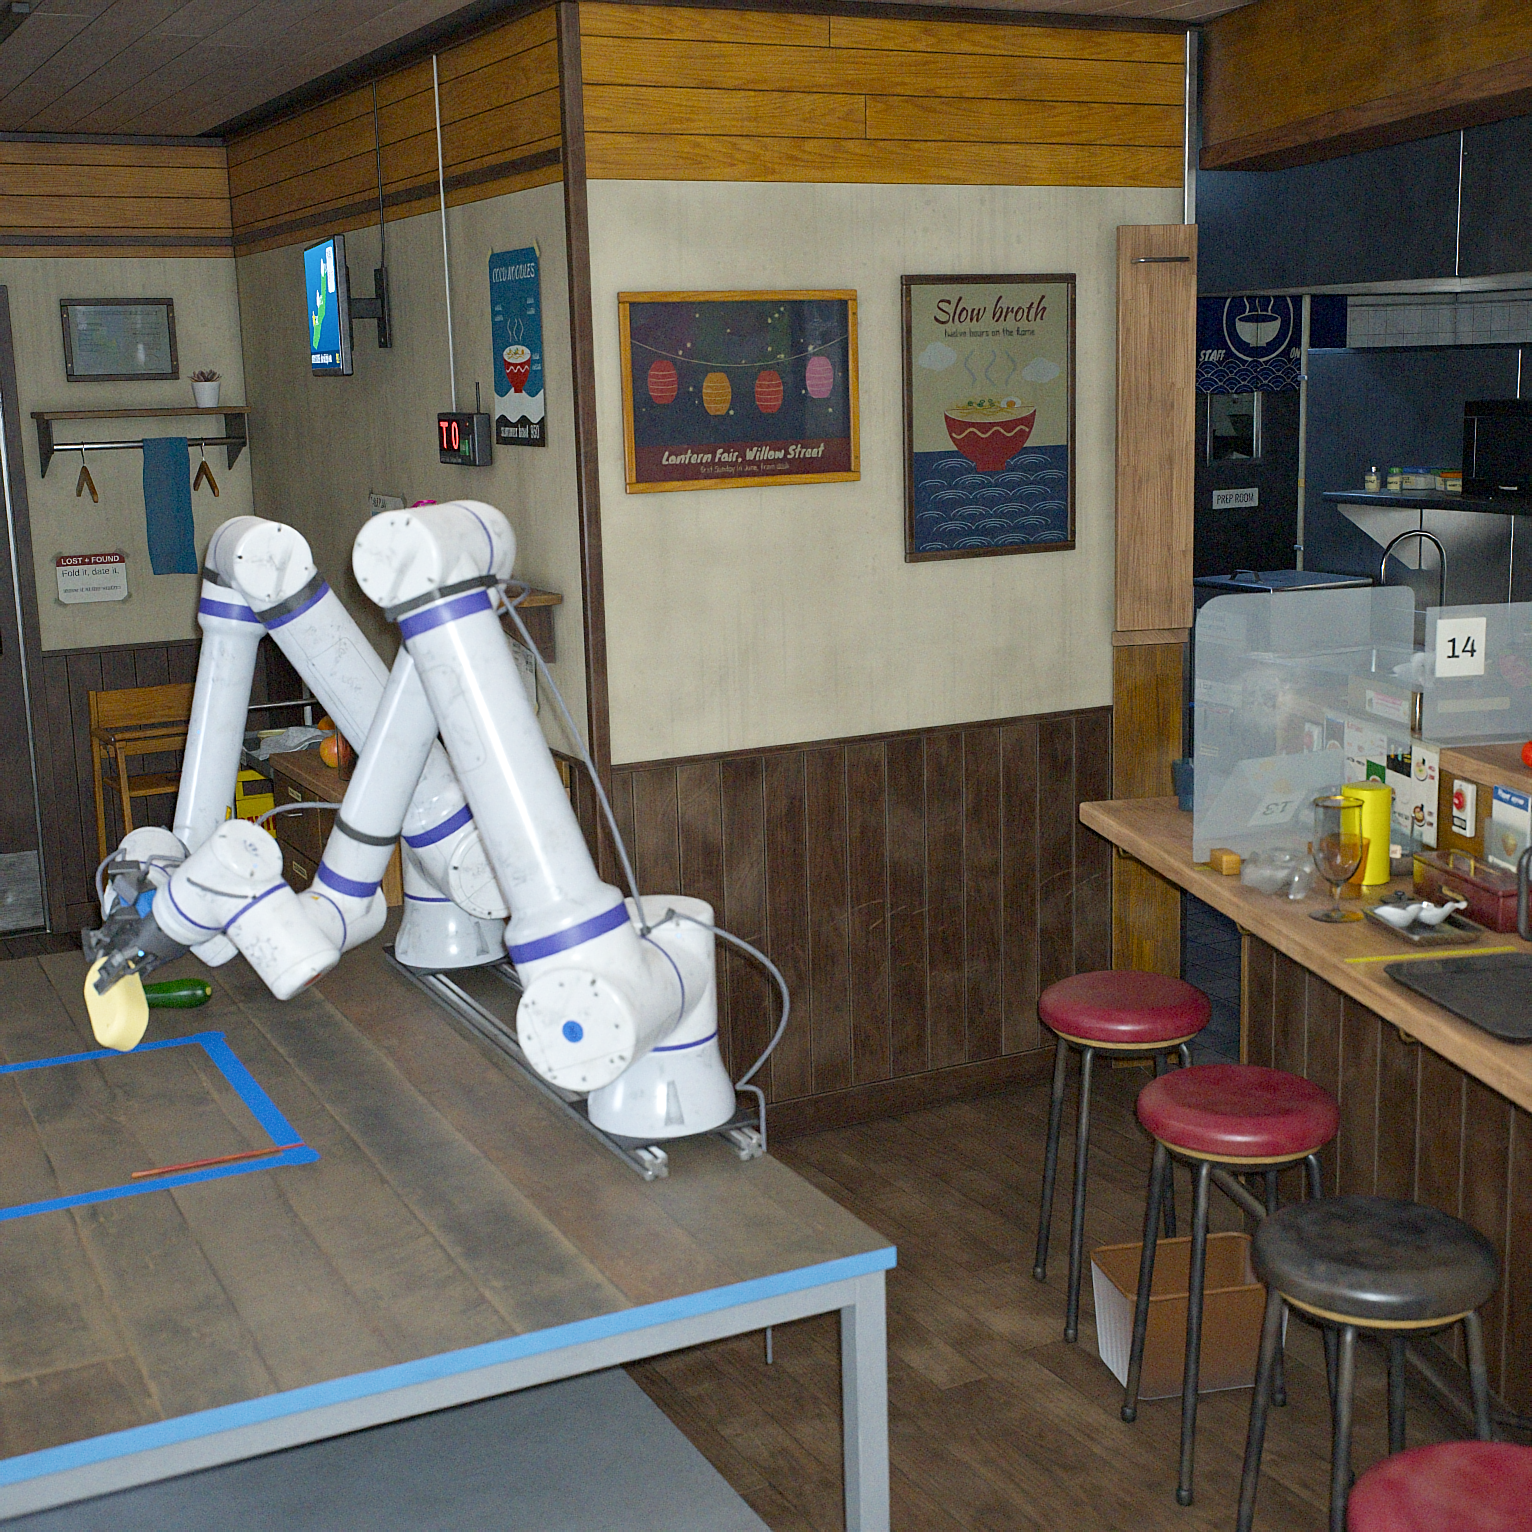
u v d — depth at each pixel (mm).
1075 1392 3605
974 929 4973
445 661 2553
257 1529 2822
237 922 2745
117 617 6727
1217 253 6075
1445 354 6238
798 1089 4815
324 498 6112
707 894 4626
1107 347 4892
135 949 2845
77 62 5012
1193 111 4885
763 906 4697
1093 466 4926
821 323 4531
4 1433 2106
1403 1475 2157
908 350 4630
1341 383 6636
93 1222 2624
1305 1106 3206
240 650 3331
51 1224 2622
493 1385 2287
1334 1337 3254
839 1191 4501
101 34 4616
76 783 6748
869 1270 2471
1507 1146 3208
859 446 4610
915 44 4539
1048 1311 3911
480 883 3375
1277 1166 3189
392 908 4118
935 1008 4957
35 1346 2293
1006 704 4917
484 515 2663
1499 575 6146
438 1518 2834
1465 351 6169
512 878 2581
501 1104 3001
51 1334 2320
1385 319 8960
